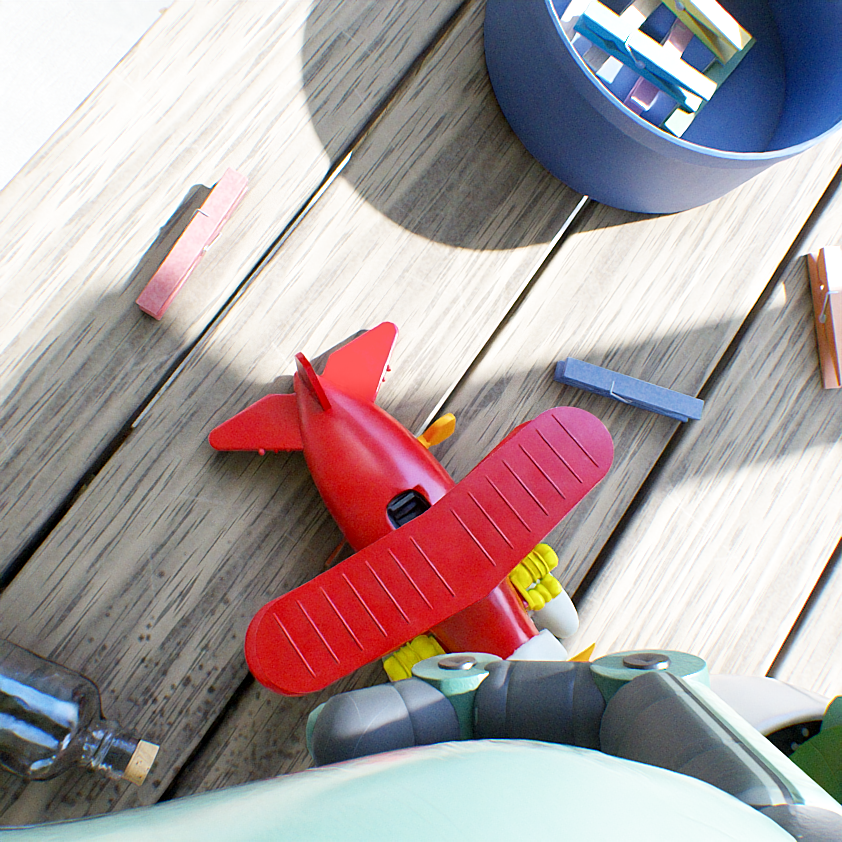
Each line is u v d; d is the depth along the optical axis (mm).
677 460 388
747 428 398
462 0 391
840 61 375
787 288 412
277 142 362
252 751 332
